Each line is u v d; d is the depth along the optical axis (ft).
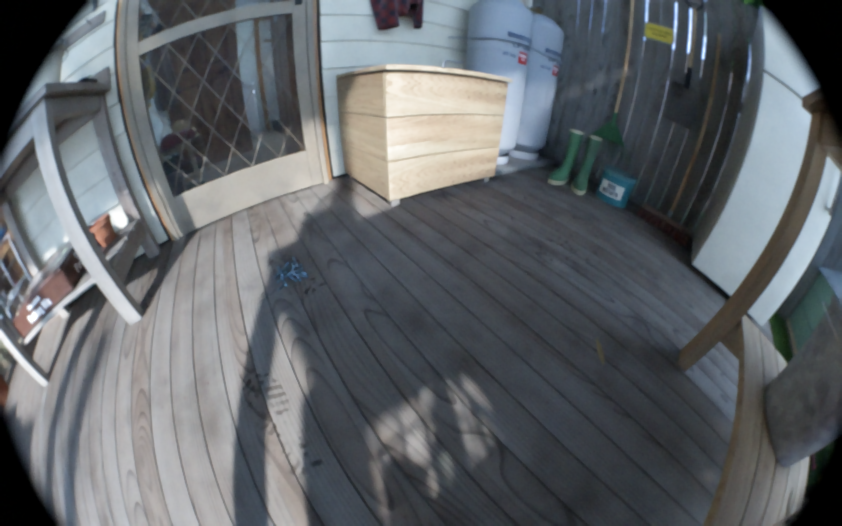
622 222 3.676
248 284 2.293
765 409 0.496
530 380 1.674
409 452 1.317
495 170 4.613
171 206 2.616
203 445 1.131
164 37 1.060
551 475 1.172
